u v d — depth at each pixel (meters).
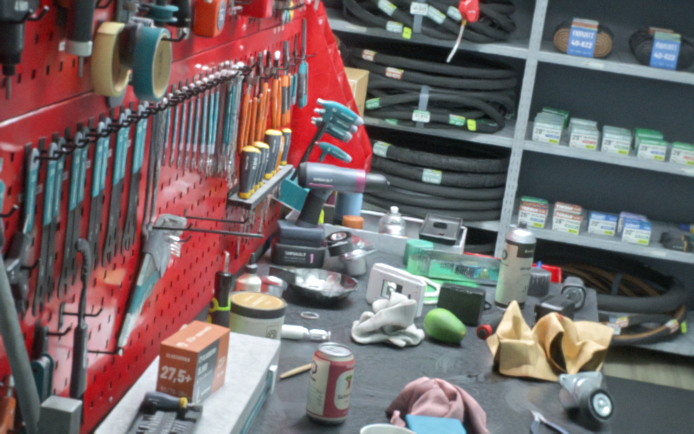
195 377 1.946
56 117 1.622
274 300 2.479
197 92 2.123
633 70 5.552
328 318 2.710
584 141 5.659
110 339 2.013
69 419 1.047
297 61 2.967
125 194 1.966
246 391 2.064
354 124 3.135
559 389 2.484
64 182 1.690
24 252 1.531
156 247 2.100
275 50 2.919
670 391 5.503
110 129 1.703
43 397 1.649
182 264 2.391
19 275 1.524
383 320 2.578
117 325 2.038
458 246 3.469
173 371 1.952
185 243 2.387
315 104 3.271
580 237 5.716
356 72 3.689
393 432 1.856
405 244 3.200
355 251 3.007
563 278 6.229
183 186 2.304
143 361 2.230
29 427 1.131
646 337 5.637
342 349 2.175
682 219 6.238
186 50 2.175
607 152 5.656
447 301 2.792
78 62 1.602
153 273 2.144
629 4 6.081
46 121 1.590
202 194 2.456
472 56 6.121
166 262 2.204
